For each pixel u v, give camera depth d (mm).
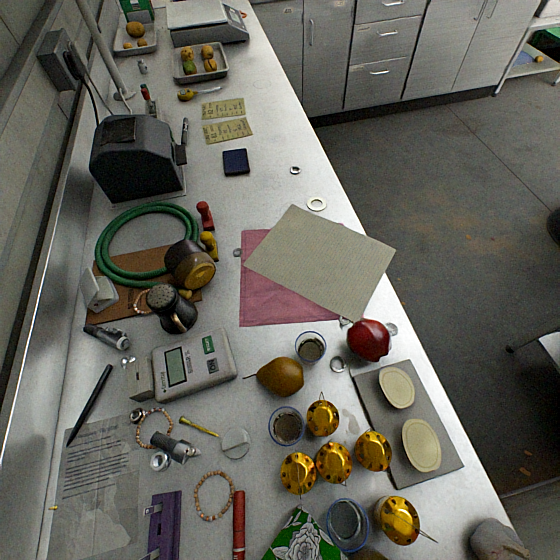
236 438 474
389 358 561
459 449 480
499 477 1186
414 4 1889
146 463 487
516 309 1561
